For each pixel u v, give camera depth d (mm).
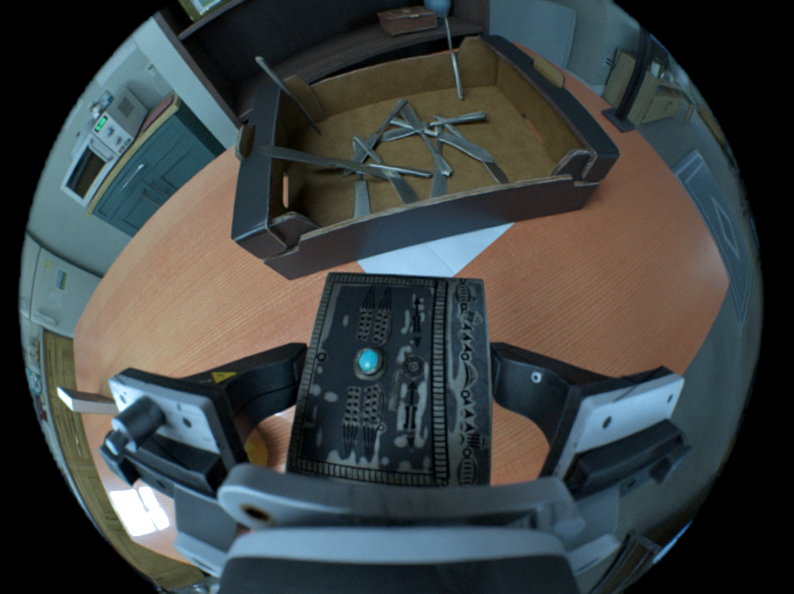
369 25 561
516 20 844
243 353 314
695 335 211
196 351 329
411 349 109
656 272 248
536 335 264
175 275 376
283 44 523
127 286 409
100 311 424
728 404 532
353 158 348
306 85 317
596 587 448
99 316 421
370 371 100
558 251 281
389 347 110
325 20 499
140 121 658
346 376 104
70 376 713
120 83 436
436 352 108
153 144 703
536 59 222
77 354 429
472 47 285
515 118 335
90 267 1164
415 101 374
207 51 402
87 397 261
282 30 473
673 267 242
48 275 628
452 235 303
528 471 227
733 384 551
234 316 330
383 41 501
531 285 278
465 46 283
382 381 102
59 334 712
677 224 253
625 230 270
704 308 213
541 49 1052
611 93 1138
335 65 494
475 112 325
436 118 344
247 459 58
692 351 207
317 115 380
